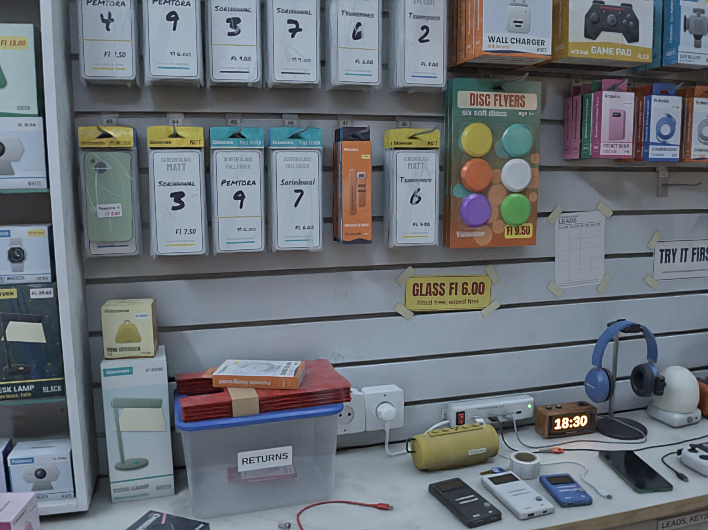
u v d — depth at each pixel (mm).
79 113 1087
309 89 1176
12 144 928
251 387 1062
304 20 1086
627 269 1426
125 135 1039
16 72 916
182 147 1062
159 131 1050
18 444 1041
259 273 1214
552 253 1366
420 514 1050
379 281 1269
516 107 1236
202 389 1126
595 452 1272
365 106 1209
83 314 1092
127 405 1065
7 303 959
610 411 1408
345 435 1298
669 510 1073
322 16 1162
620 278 1424
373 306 1273
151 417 1081
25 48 914
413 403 1343
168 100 1112
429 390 1335
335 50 1098
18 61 914
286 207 1130
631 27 1183
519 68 1283
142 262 1141
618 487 1127
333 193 1198
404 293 1287
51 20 902
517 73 1296
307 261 1223
